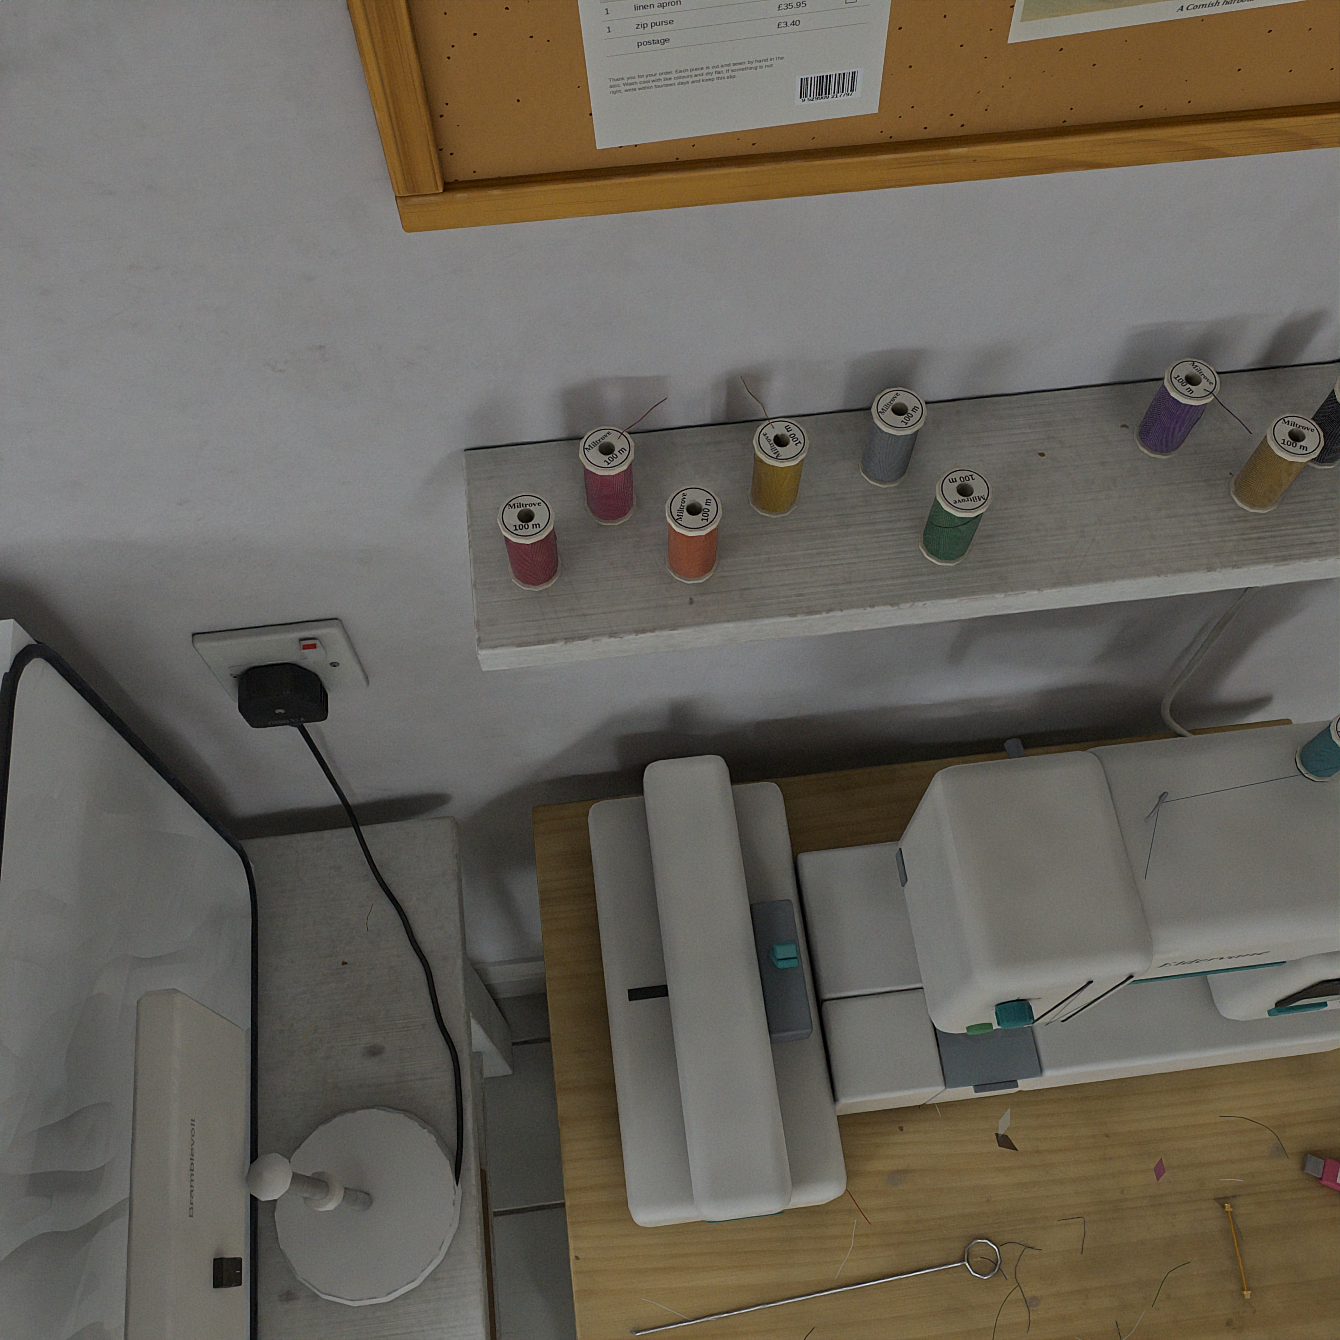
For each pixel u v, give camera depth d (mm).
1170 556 620
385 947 1006
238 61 434
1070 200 540
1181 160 505
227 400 589
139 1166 599
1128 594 628
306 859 1034
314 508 675
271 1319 903
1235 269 593
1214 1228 929
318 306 542
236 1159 686
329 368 578
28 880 637
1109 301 603
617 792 1118
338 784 1023
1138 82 476
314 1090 964
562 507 630
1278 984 811
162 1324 573
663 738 1020
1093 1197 937
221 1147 664
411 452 642
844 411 655
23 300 519
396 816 1104
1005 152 490
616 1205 933
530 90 446
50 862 666
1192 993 911
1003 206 539
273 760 964
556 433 642
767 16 431
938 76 462
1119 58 465
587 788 1100
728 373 616
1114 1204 935
